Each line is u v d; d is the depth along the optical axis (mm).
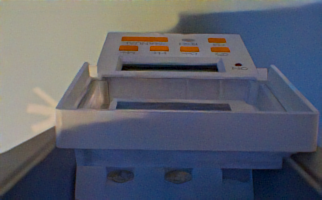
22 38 196
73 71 199
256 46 197
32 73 199
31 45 196
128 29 195
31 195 90
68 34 195
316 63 199
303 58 198
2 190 79
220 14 194
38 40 196
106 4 193
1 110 203
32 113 203
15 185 82
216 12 194
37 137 108
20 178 85
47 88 201
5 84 200
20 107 203
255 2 193
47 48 197
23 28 195
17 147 101
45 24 194
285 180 92
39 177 94
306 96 202
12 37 196
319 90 202
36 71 199
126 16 194
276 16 194
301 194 84
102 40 196
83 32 195
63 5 193
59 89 201
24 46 197
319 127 205
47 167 99
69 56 198
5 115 204
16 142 206
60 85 201
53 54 197
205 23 195
